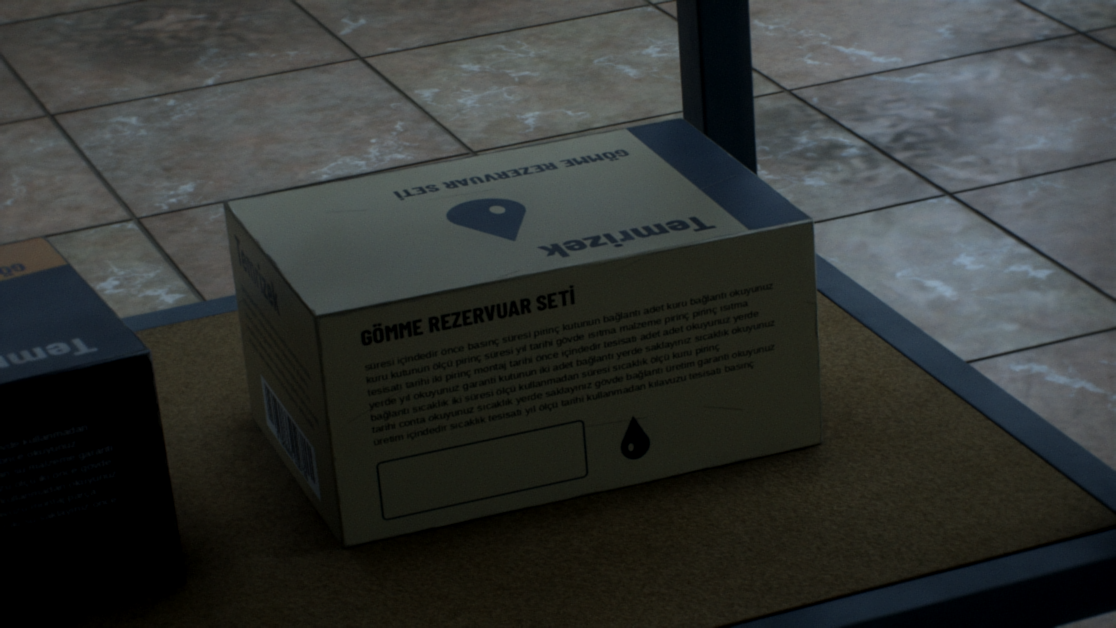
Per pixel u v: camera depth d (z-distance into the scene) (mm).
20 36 3438
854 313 2042
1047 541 1734
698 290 1788
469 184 1882
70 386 1672
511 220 1823
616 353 1787
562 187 1867
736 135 2198
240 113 3157
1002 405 1900
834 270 2110
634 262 1766
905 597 1688
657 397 1810
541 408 1786
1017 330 2546
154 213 2916
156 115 3168
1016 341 2527
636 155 1909
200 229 2870
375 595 1727
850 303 2057
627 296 1774
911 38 3238
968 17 3289
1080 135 2947
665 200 1837
